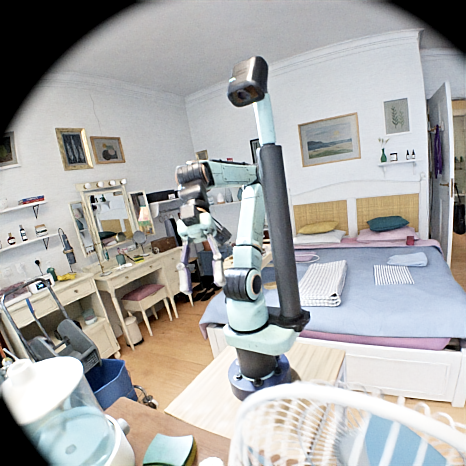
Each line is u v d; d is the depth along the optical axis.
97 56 1.918
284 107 3.065
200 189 0.402
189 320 2.806
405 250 2.209
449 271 1.755
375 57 2.476
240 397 0.627
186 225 0.378
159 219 3.227
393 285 1.576
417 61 2.321
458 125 6.212
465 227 2.467
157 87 2.955
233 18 1.854
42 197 1.885
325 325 1.432
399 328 1.282
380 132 2.736
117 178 2.675
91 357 1.463
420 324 1.244
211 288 3.430
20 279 1.845
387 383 1.411
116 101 2.595
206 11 1.690
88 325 2.061
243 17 1.861
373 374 1.430
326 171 3.133
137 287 2.929
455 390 1.246
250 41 2.284
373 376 1.434
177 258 2.897
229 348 0.857
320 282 1.773
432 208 3.290
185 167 0.427
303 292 1.632
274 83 3.007
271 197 0.509
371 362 1.409
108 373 1.597
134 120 2.830
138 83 2.719
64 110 2.093
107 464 0.347
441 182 2.771
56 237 2.120
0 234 1.693
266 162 0.489
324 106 2.878
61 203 2.150
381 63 2.475
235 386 0.625
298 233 3.337
